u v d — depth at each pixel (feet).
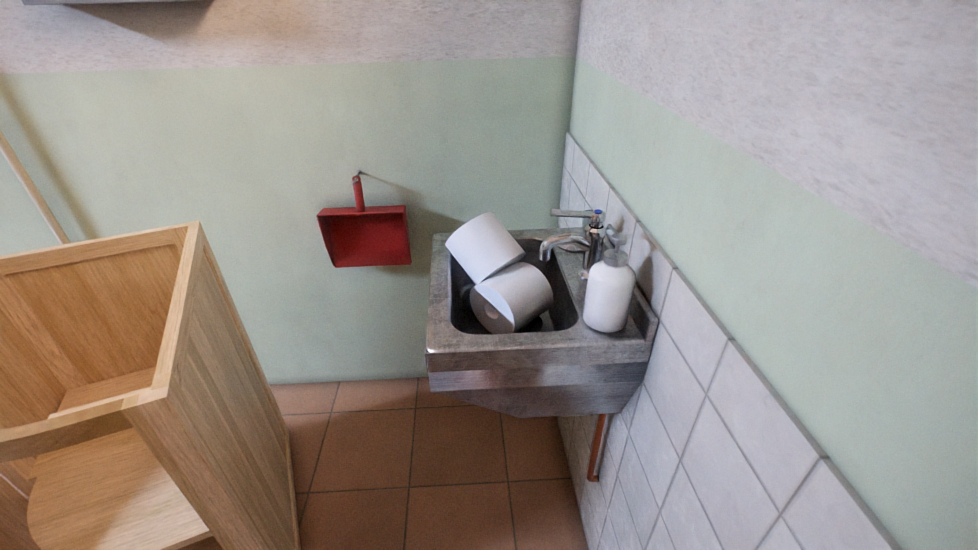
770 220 1.445
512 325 2.773
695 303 1.892
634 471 2.711
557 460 4.683
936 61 0.924
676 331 2.077
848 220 1.153
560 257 3.064
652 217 2.342
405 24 3.479
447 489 4.441
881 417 1.087
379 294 4.944
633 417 2.684
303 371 5.562
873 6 1.056
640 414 2.570
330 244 4.399
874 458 1.111
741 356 1.591
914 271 0.990
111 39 3.444
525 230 3.398
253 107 3.773
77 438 1.944
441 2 3.407
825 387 1.254
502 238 2.925
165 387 2.062
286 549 3.568
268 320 5.078
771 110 1.416
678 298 2.042
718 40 1.682
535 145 4.073
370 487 4.476
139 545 2.684
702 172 1.837
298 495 4.422
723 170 1.690
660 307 2.236
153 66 3.562
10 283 3.204
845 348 1.181
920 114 0.961
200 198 4.211
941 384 0.944
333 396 5.482
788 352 1.392
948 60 0.901
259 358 5.403
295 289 4.853
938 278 0.940
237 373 3.534
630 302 2.329
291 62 3.593
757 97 1.479
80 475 3.083
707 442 1.849
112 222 4.307
